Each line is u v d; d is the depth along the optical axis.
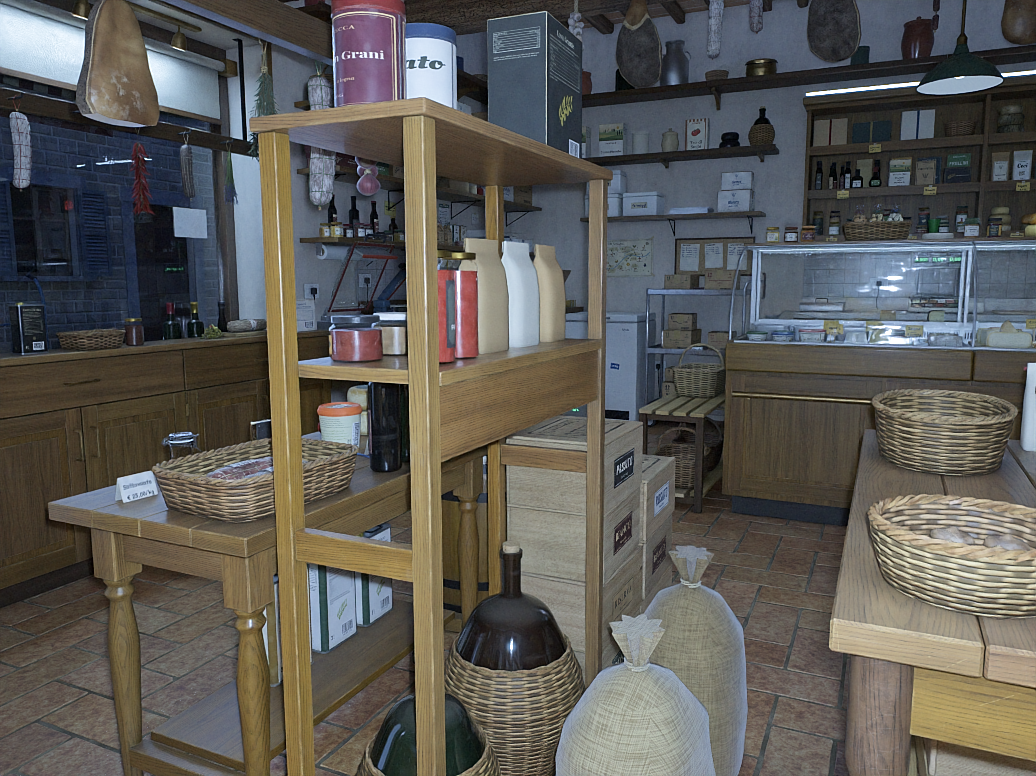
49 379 2.750
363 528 1.739
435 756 1.192
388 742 1.401
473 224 6.215
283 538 1.268
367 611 2.135
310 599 1.980
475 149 1.346
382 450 1.760
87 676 2.212
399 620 2.179
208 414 3.410
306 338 3.955
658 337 6.374
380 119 1.096
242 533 1.345
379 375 1.189
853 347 3.362
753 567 3.042
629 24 4.459
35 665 2.276
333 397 4.752
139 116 1.482
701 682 1.632
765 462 3.611
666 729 1.312
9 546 2.657
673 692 1.368
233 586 1.414
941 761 1.270
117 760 1.823
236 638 2.446
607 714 1.325
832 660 2.295
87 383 2.882
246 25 1.631
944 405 1.608
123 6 1.445
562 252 6.640
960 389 3.234
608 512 1.948
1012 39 3.721
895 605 0.799
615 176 6.124
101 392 2.936
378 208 5.061
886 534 0.828
